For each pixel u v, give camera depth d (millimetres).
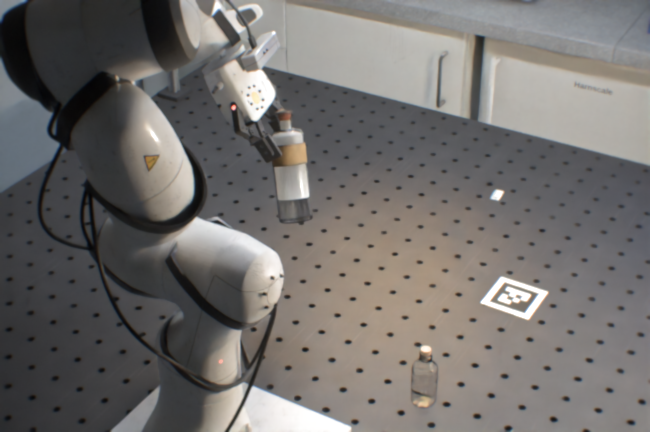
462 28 2509
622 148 2492
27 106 2791
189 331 1352
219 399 1436
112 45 1119
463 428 1607
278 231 2049
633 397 1657
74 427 1620
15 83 1158
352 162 2260
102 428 1617
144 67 1143
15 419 1636
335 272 1937
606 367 1715
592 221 2063
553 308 1842
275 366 1728
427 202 2127
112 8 1115
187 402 1429
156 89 3140
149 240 1240
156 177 1170
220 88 1626
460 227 2052
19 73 1142
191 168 1240
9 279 1941
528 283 1902
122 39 1117
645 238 2013
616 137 2486
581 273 1924
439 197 2141
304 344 1772
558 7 2529
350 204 2129
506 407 1643
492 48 2538
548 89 2515
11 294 1896
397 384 1689
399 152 2292
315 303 1863
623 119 2455
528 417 1624
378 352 1758
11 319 1838
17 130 2783
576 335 1782
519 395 1664
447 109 2662
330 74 2793
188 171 1223
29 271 1953
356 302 1864
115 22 1114
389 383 1704
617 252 1976
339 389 1684
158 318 1835
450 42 2567
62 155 2301
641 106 2418
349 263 1960
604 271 1928
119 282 1394
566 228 2044
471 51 2597
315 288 1899
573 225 2052
